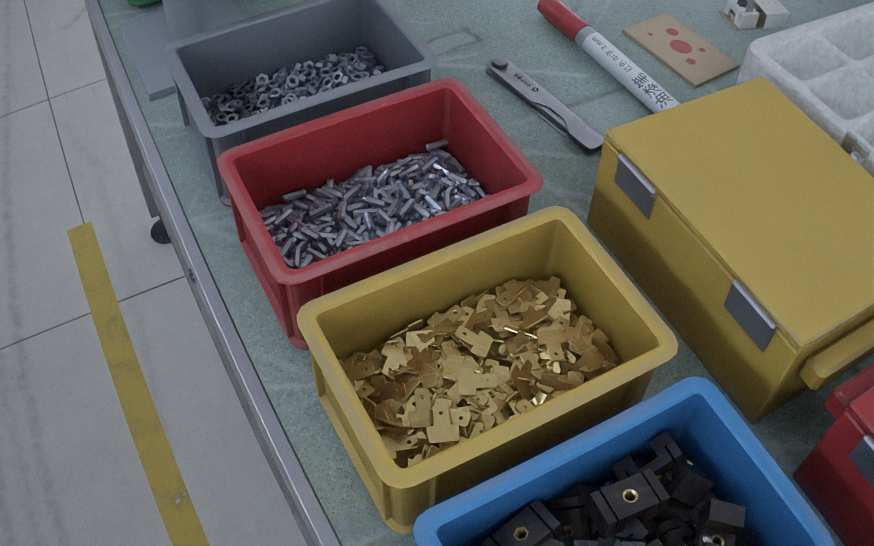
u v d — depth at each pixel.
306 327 0.330
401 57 0.467
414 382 0.349
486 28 0.556
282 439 0.364
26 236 1.417
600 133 0.493
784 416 0.376
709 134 0.398
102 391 1.227
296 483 0.351
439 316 0.372
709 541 0.293
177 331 1.300
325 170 0.425
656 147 0.390
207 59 0.459
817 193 0.375
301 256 0.400
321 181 0.429
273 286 0.392
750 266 0.346
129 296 1.341
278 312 0.396
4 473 1.131
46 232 1.423
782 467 0.359
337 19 0.484
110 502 1.115
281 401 0.377
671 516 0.312
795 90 0.458
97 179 1.506
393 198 0.429
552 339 0.363
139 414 1.204
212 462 1.162
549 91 0.516
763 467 0.294
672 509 0.310
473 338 0.360
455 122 0.433
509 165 0.396
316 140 0.407
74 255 1.391
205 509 1.117
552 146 0.485
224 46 0.458
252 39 0.465
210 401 1.224
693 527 0.310
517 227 0.364
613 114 0.504
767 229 0.360
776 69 0.468
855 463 0.310
